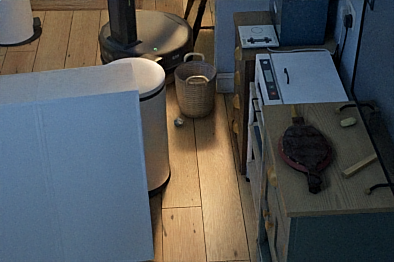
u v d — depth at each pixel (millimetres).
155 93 3069
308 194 2211
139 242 2898
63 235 2824
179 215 3268
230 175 3489
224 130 3779
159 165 3324
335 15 3157
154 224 3224
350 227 2209
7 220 2756
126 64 2930
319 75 2859
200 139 3719
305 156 2288
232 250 3094
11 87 2737
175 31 4131
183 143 3693
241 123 3365
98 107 2638
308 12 3019
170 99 4012
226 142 3697
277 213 2439
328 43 3137
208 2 4949
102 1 4961
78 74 2842
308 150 2312
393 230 2230
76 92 2646
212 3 4938
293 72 2878
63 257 2863
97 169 2737
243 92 3205
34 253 2834
